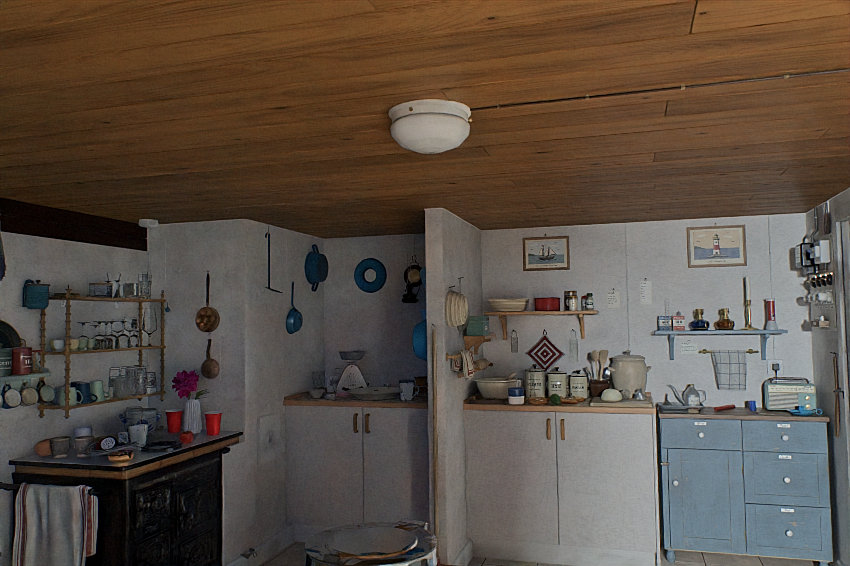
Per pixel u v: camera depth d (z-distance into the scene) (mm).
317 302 4732
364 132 2131
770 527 3644
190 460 3330
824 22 1376
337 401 4113
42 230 3316
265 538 3971
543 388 4143
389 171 2694
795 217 3995
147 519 3009
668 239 4192
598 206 3623
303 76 1635
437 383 3544
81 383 3317
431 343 3562
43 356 3249
